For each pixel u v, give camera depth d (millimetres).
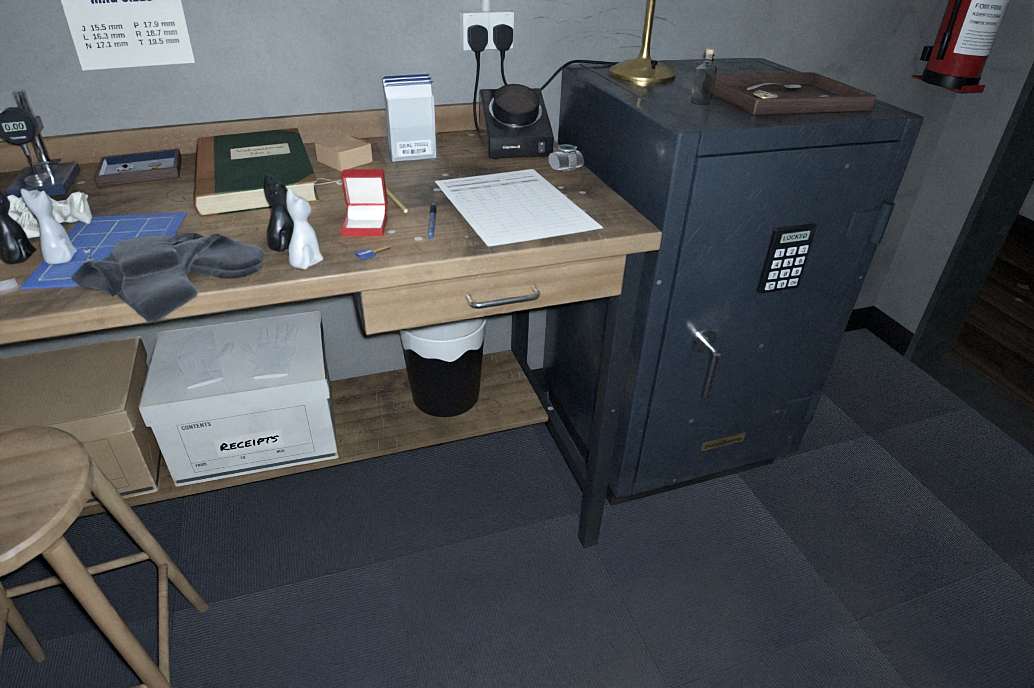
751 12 1602
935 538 1659
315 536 1622
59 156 1273
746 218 1242
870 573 1569
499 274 1063
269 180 952
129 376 1402
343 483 1769
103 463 1367
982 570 1579
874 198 1323
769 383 1561
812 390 1639
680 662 1376
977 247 2071
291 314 1621
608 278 1141
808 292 1421
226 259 938
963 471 1861
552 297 1125
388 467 1823
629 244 1086
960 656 1390
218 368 1423
